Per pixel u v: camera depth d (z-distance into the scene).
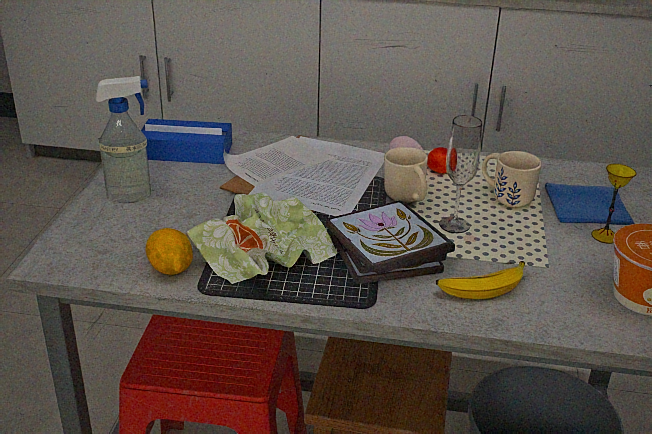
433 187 1.661
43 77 3.076
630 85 2.727
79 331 2.387
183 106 3.042
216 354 1.628
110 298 1.346
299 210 1.468
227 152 1.760
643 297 1.294
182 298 1.324
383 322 1.284
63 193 3.075
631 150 2.843
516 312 1.314
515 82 2.786
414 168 1.546
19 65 3.066
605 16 2.625
